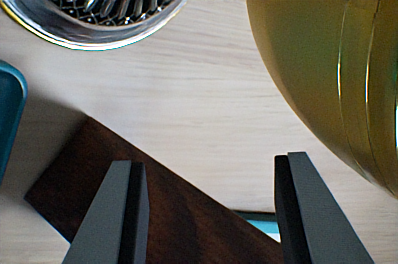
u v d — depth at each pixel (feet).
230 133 1.244
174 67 1.106
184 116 1.159
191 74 1.134
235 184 1.305
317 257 0.265
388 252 1.783
